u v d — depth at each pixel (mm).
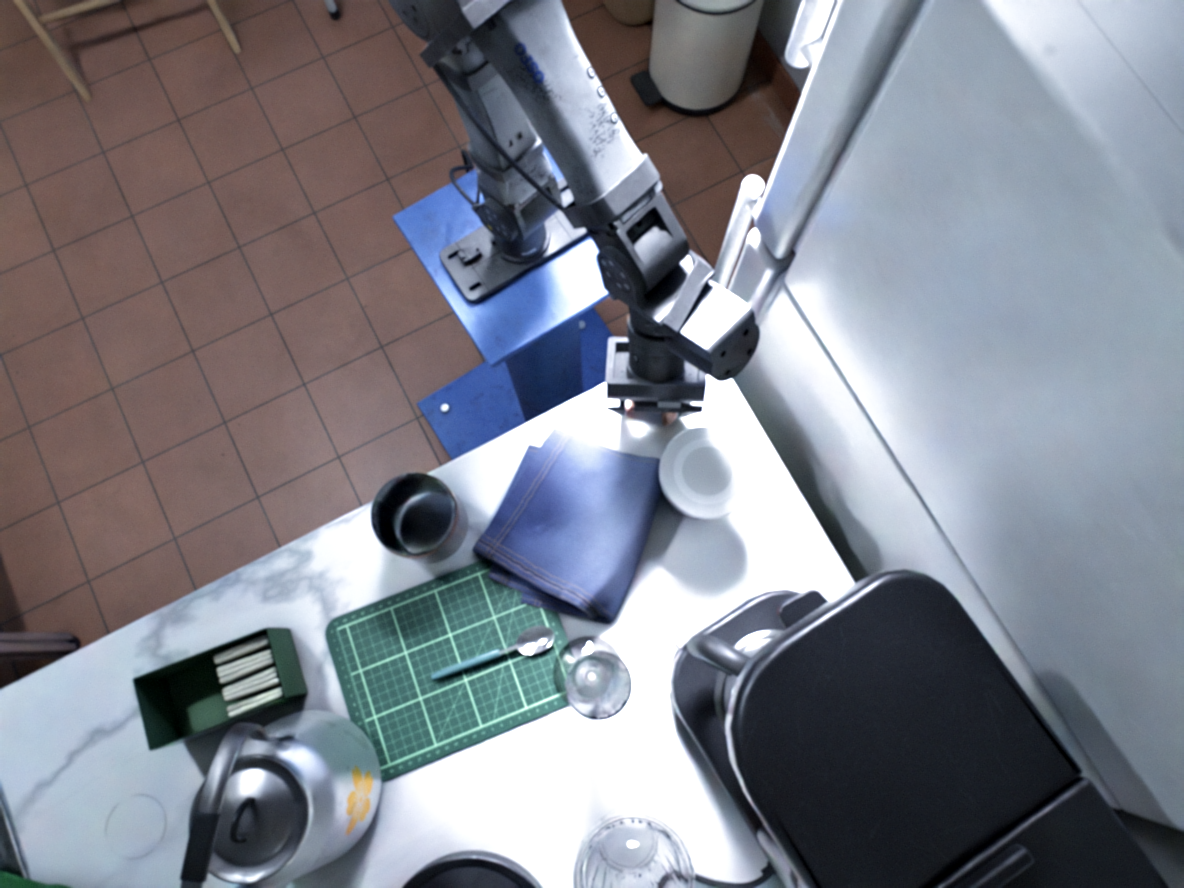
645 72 2007
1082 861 488
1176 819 581
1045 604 601
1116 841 491
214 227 1954
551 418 900
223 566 1764
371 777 769
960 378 561
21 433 1834
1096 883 486
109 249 1940
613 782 811
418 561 820
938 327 556
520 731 822
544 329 915
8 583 1756
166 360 1875
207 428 1837
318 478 1810
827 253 649
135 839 799
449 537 783
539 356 1146
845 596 531
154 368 1870
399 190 1979
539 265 934
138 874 792
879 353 649
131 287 1917
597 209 614
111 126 2018
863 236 588
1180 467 418
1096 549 514
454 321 1899
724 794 809
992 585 662
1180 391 395
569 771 814
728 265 969
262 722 824
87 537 1779
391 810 805
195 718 824
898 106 485
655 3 1823
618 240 629
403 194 1976
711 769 814
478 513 875
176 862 794
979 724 506
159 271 1927
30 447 1826
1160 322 386
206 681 833
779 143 2010
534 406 1409
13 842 795
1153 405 415
